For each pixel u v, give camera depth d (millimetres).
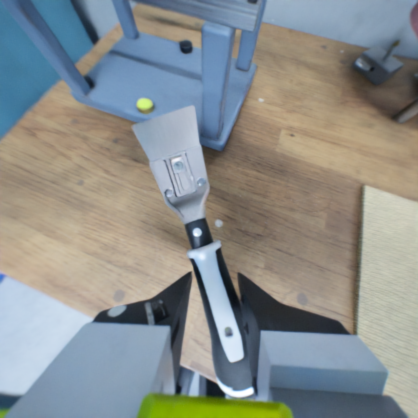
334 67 289
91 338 59
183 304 90
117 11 228
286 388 52
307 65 289
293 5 312
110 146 224
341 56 299
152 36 259
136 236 184
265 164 219
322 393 51
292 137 235
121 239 183
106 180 207
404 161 225
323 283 172
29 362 803
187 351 151
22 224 186
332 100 261
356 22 302
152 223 190
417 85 277
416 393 140
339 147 231
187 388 669
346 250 184
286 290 169
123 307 76
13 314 867
